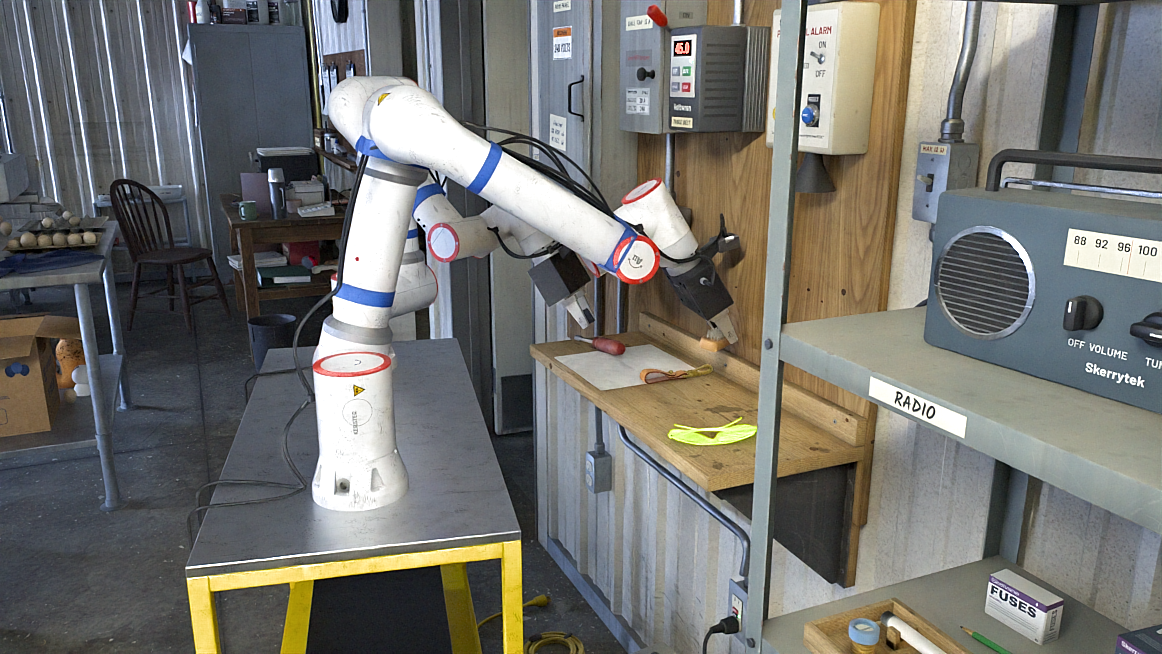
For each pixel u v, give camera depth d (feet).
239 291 19.128
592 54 6.329
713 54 4.823
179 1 21.106
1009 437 2.206
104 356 13.228
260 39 20.687
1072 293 2.428
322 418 4.416
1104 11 3.311
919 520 4.466
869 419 4.555
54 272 9.589
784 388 5.064
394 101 4.256
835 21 4.114
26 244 10.568
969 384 2.510
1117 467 1.976
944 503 4.283
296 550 4.070
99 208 21.328
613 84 6.312
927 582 3.706
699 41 4.795
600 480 7.702
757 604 3.335
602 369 5.770
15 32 19.985
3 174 15.442
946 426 2.388
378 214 4.646
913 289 4.332
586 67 6.366
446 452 5.136
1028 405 2.349
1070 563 3.697
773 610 5.681
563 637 7.928
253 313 15.587
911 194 4.277
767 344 3.070
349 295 4.733
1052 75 3.360
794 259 4.958
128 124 21.301
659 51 5.427
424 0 11.439
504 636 4.418
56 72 20.472
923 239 4.238
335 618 6.502
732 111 4.959
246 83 20.794
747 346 5.480
